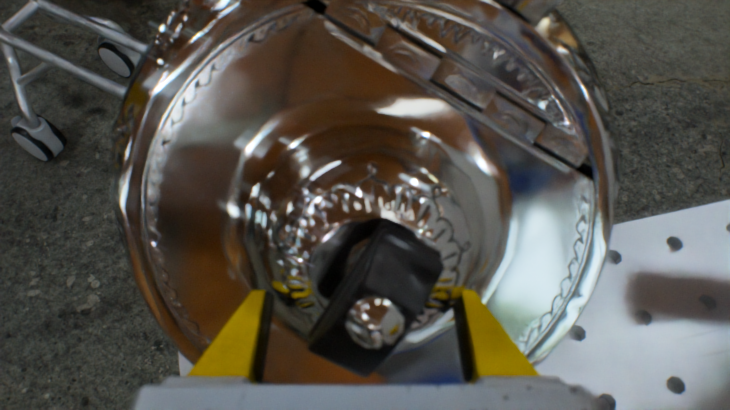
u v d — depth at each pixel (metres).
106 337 1.250
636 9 1.712
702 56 1.623
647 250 0.480
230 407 0.109
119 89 1.220
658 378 0.431
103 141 1.496
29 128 1.367
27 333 1.255
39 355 1.232
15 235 1.368
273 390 0.111
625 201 1.403
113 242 1.358
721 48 1.637
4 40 1.298
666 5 1.720
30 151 1.435
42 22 1.701
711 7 1.715
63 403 1.185
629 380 0.430
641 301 0.459
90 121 1.527
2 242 1.360
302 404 0.109
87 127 1.518
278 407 0.108
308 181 0.149
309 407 0.108
